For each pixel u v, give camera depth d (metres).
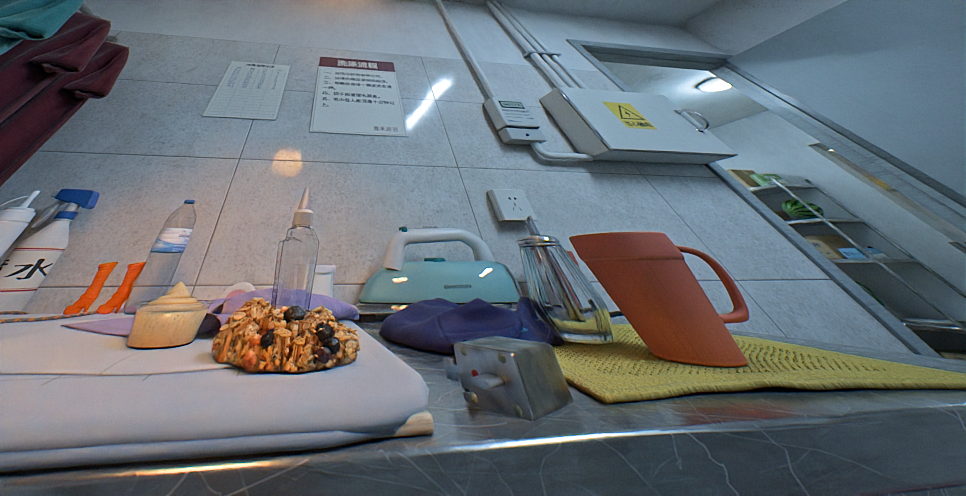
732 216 0.803
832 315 0.633
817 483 0.139
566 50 1.465
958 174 1.007
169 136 0.767
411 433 0.140
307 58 1.120
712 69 1.706
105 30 0.725
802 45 1.369
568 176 0.837
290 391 0.146
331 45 1.217
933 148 1.052
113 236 0.572
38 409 0.130
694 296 0.257
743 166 3.125
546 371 0.178
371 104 0.961
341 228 0.641
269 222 0.631
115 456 0.119
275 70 1.033
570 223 0.723
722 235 0.752
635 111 0.971
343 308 0.341
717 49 1.737
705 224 0.772
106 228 0.581
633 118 0.939
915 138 1.086
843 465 0.144
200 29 1.182
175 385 0.151
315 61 1.112
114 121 0.781
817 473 0.141
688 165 0.936
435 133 0.901
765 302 0.636
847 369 0.221
